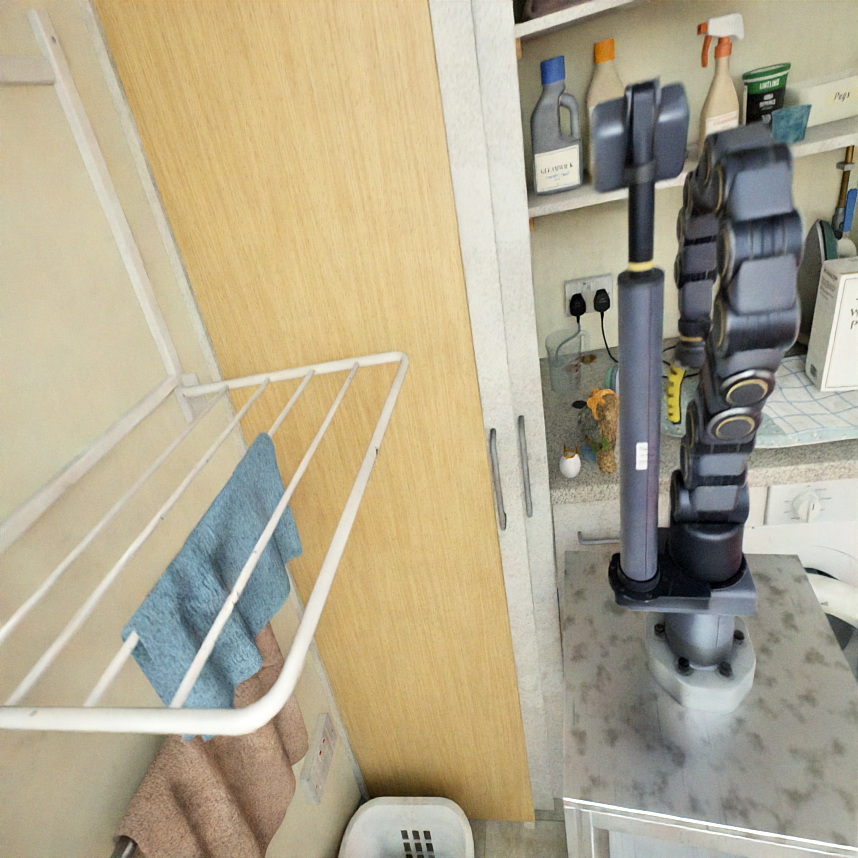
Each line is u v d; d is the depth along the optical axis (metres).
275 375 0.822
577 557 1.044
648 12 1.214
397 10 0.691
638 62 1.258
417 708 1.322
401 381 0.698
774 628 0.831
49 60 0.683
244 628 0.544
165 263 0.885
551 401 1.399
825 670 0.762
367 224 0.819
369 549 1.115
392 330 0.889
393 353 0.772
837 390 1.052
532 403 0.970
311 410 0.987
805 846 0.621
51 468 0.651
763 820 0.641
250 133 0.790
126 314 0.791
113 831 0.699
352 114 0.755
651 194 0.513
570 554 1.055
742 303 0.458
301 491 1.078
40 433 0.641
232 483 0.572
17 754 0.584
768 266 0.443
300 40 0.725
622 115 0.512
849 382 1.039
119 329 0.776
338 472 1.040
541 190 1.225
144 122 0.810
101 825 0.682
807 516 1.067
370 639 1.239
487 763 1.371
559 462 1.124
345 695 1.349
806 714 0.722
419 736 1.371
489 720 1.293
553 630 1.208
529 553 1.123
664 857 1.120
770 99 1.129
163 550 0.829
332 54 0.726
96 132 0.762
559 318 1.559
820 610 0.836
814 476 0.999
